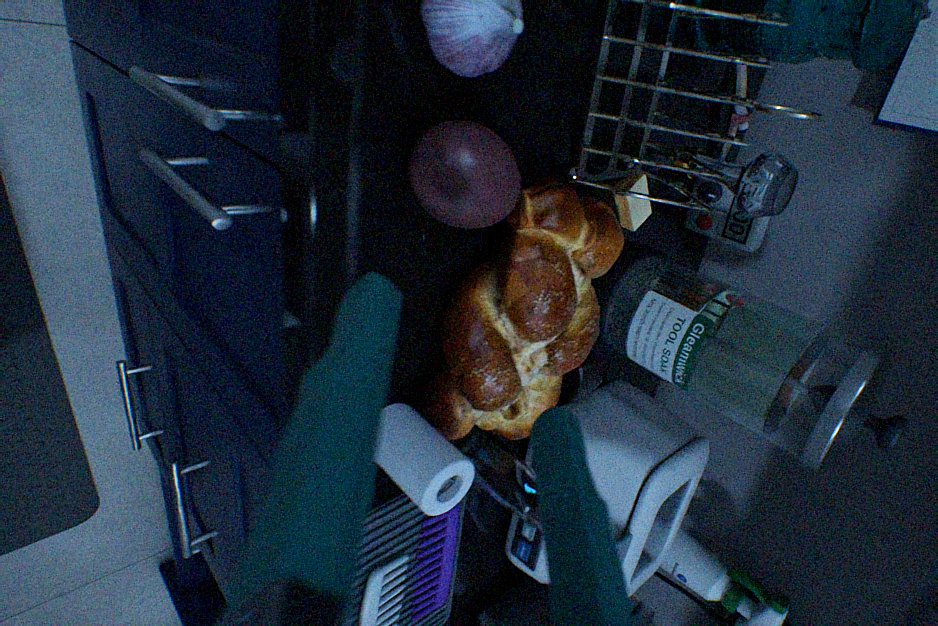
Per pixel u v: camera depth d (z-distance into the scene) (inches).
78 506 46.85
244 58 14.37
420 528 19.62
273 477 4.41
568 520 6.53
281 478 4.27
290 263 12.95
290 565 3.38
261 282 17.58
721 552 30.04
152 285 28.41
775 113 12.64
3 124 33.55
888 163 20.94
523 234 14.22
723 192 21.61
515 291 14.20
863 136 21.33
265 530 3.84
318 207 11.67
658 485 19.85
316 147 11.07
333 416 4.41
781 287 24.79
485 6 10.49
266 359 18.80
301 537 3.55
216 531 29.65
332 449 4.20
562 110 15.47
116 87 25.09
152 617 57.62
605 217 15.75
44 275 38.33
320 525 3.70
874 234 21.77
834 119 21.92
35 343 39.57
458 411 15.71
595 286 20.86
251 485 23.67
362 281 6.28
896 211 21.08
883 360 16.02
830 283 23.30
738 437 27.88
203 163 17.97
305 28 10.17
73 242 38.66
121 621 55.18
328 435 4.25
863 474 23.94
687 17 17.54
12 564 45.38
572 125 16.03
